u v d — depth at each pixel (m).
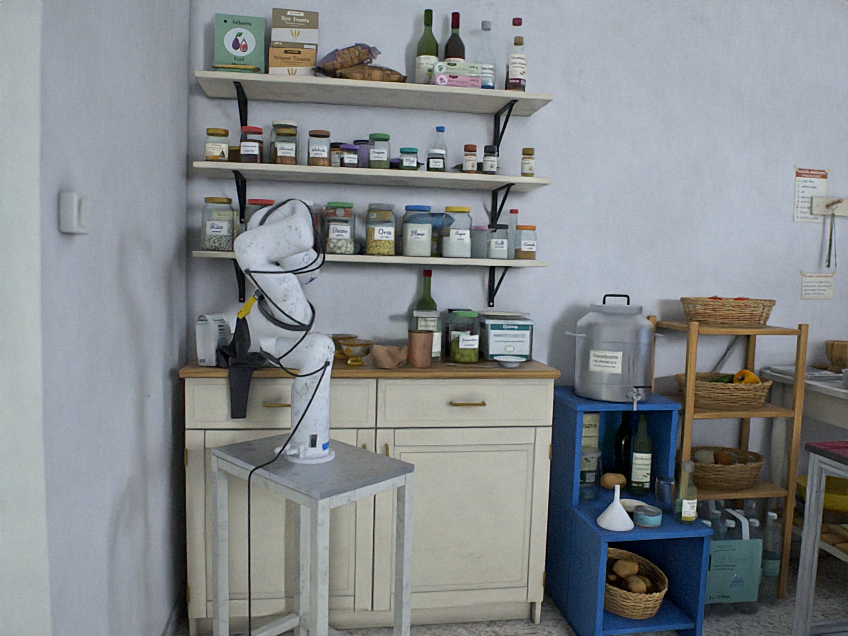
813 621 2.145
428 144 2.287
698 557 1.975
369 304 2.299
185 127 2.114
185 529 2.212
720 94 2.441
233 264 2.218
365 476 1.486
